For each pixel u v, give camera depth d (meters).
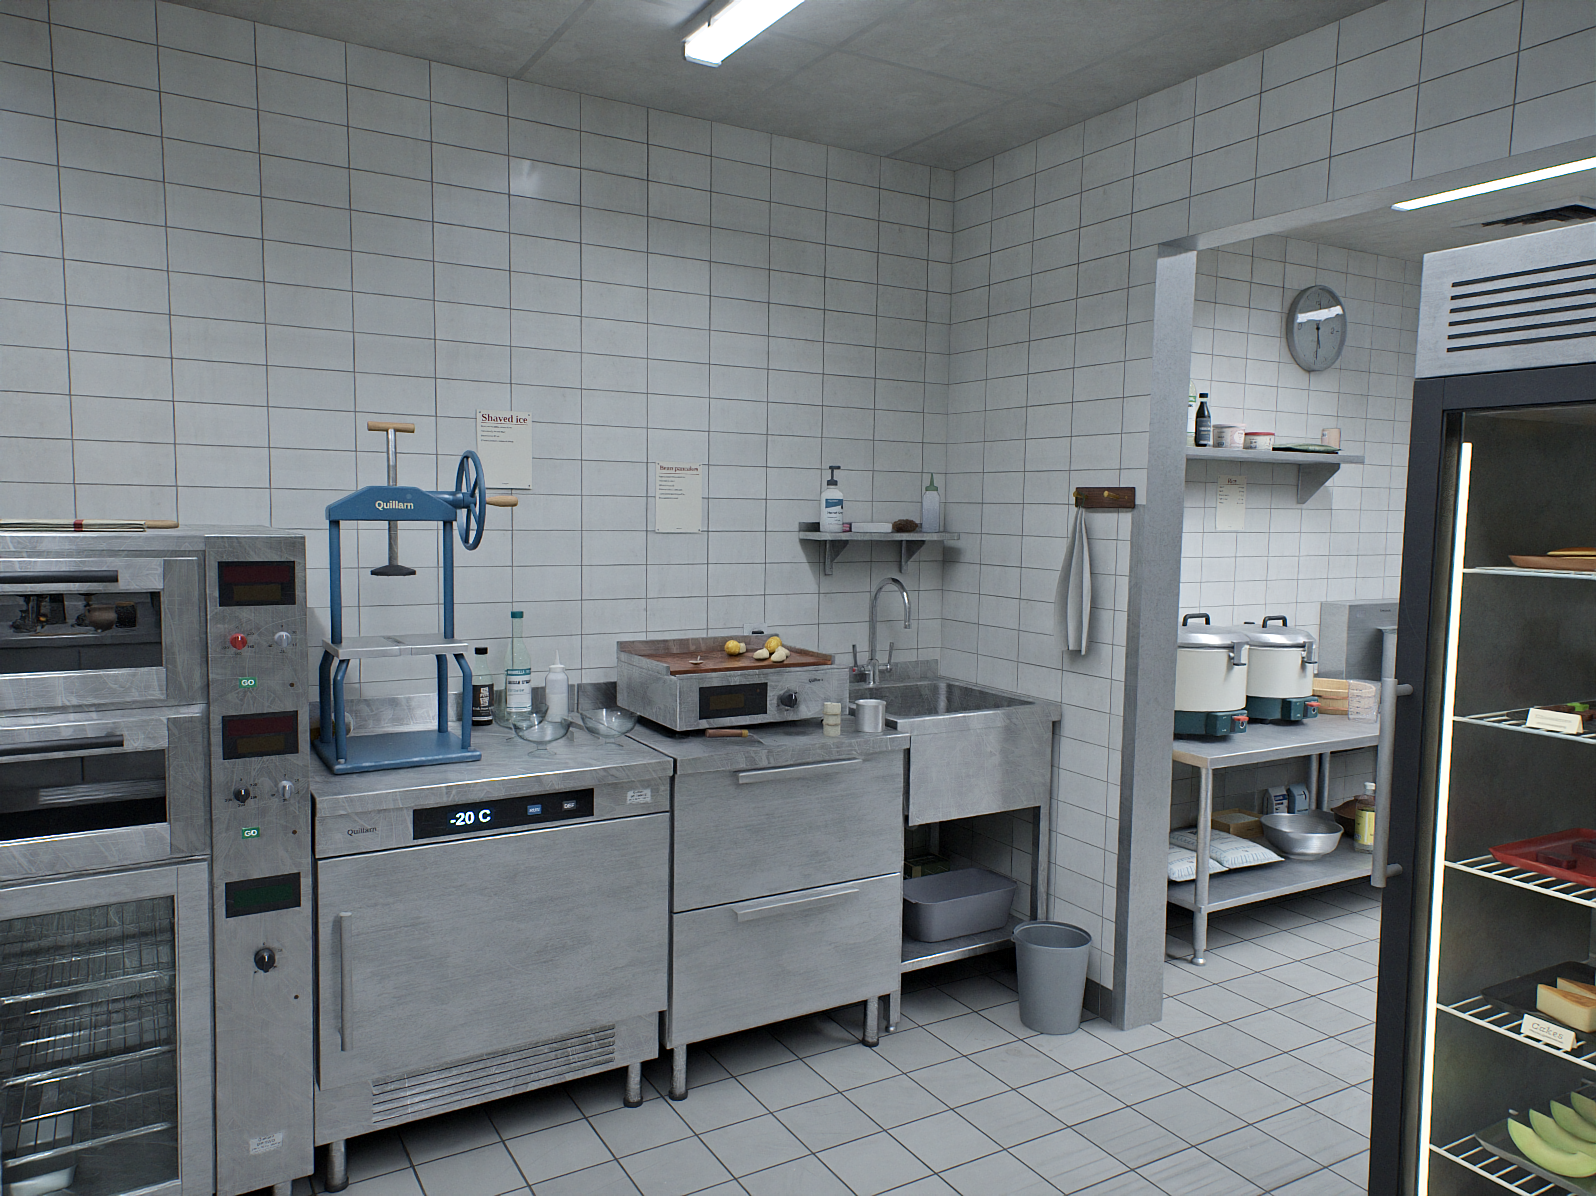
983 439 3.757
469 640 3.148
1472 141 2.404
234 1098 2.244
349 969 2.335
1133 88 3.082
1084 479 3.370
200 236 2.748
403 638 2.742
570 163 3.183
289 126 2.825
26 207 2.578
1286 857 4.320
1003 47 2.819
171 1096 2.557
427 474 3.055
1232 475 4.676
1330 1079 3.059
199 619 2.139
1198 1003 3.500
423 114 2.979
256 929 2.237
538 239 3.154
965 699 3.778
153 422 2.730
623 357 3.306
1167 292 3.146
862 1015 3.366
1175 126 3.054
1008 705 3.596
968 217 3.792
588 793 2.634
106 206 2.651
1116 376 3.252
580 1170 2.576
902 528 3.718
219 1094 2.230
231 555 2.159
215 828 2.185
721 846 2.829
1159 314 3.138
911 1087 2.959
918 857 3.860
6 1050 2.639
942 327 3.875
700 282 3.410
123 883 2.117
